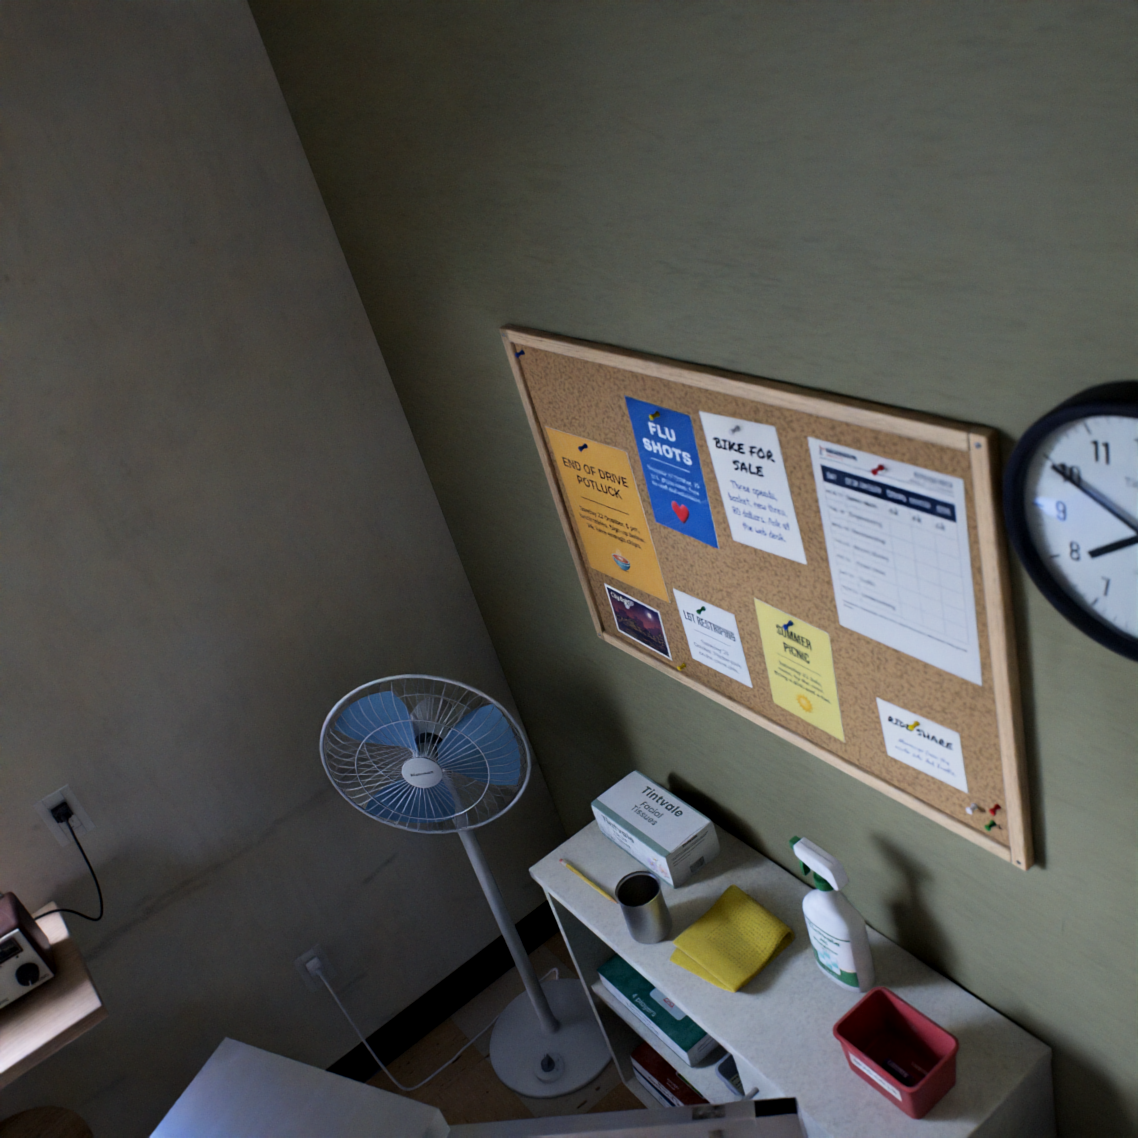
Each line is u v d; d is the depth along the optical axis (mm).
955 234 1044
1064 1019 1564
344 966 2699
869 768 1610
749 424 1419
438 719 2286
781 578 1540
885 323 1169
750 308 1325
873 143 1065
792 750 1786
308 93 1959
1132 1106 1540
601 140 1386
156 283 2014
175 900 2389
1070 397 1025
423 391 2228
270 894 2521
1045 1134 1704
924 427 1172
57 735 2144
